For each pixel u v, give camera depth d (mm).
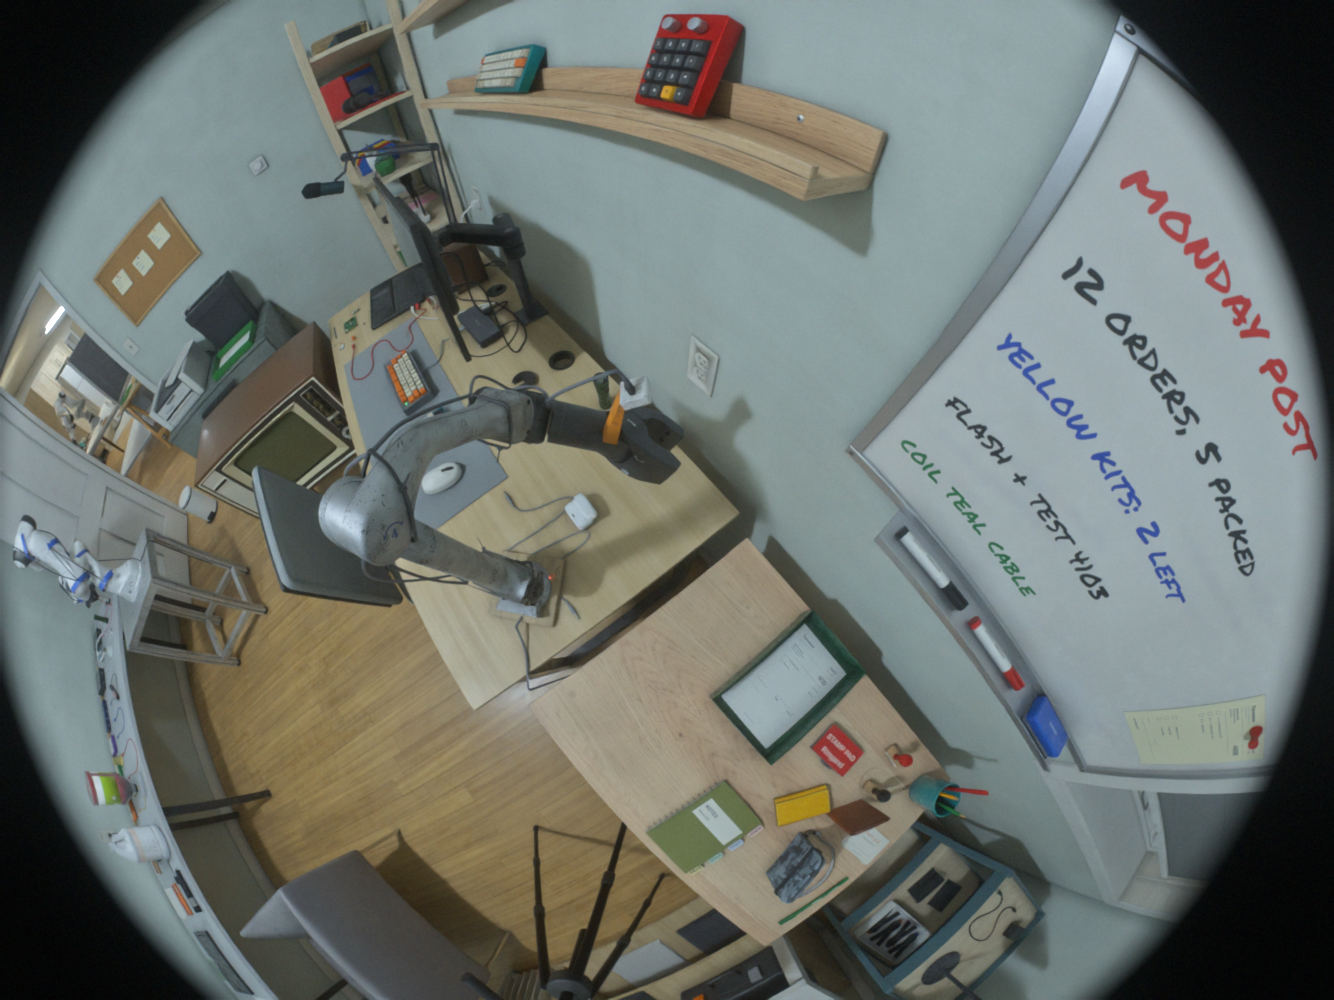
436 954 513
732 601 707
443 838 1007
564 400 886
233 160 572
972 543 357
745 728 610
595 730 612
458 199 1187
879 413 380
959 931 321
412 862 935
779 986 435
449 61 474
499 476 805
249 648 1239
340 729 1151
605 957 767
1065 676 277
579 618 690
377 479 261
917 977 271
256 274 1127
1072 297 141
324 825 933
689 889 963
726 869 496
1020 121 91
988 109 102
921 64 109
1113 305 114
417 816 1036
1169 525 124
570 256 783
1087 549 215
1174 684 116
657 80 233
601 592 714
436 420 330
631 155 411
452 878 927
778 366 498
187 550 975
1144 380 115
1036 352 192
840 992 447
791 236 335
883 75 138
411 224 402
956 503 353
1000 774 484
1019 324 193
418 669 1292
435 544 364
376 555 260
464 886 917
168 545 856
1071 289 139
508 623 687
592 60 299
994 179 140
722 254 435
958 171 159
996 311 205
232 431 804
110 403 1145
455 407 882
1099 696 225
